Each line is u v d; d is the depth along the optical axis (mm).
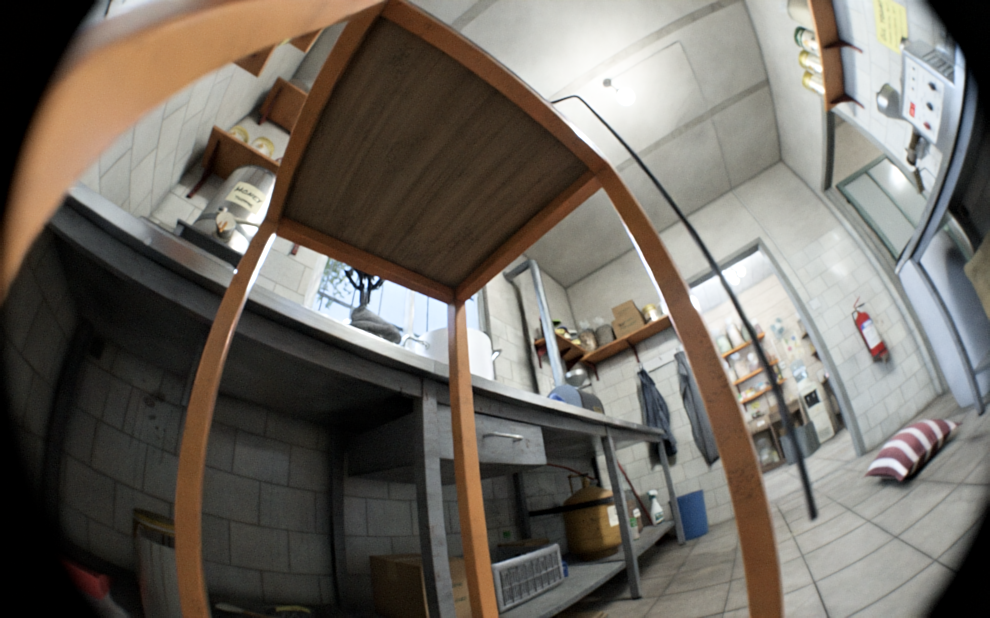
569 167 380
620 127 2134
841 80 809
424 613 514
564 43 1578
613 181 341
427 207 403
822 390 3355
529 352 2395
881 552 231
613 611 830
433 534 509
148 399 477
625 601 905
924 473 315
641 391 2526
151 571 130
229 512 550
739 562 840
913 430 479
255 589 461
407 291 1805
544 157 365
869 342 1294
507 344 2210
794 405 3356
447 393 746
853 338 1484
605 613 829
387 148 323
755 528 134
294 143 266
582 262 3388
